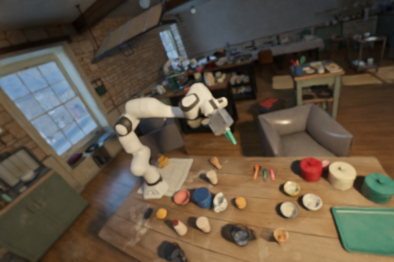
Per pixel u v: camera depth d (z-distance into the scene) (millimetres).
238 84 3729
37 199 1806
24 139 2185
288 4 5245
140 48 4579
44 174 1946
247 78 3687
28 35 2272
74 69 2923
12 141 2058
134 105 849
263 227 786
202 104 814
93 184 2911
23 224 1649
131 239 946
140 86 4529
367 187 683
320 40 3971
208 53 7408
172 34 6642
